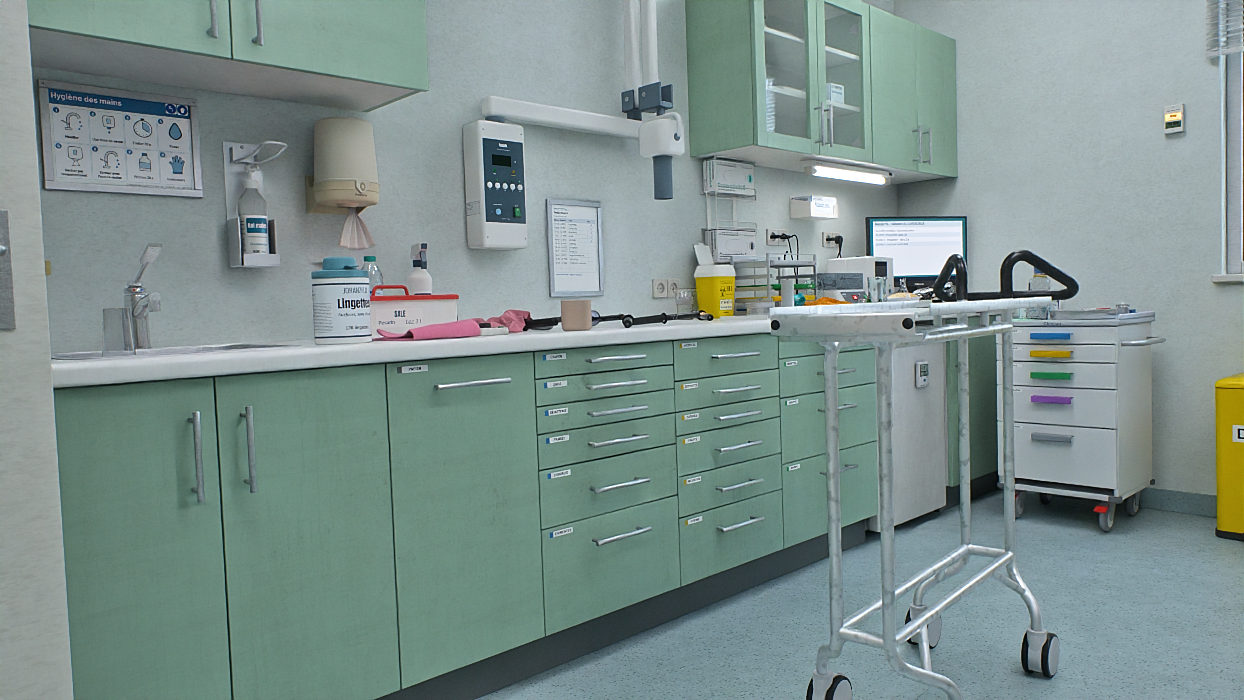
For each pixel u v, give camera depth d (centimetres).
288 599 172.2
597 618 237.3
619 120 297.7
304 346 181.6
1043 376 341.3
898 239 405.2
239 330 219.3
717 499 262.6
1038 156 393.3
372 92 220.9
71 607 146.6
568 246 292.8
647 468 241.6
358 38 205.5
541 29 284.7
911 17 433.3
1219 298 346.5
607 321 306.4
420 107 254.2
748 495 272.9
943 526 351.6
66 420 145.8
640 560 240.1
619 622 243.1
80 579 147.5
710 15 323.7
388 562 187.1
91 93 195.6
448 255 261.2
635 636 246.7
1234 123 345.8
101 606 149.7
